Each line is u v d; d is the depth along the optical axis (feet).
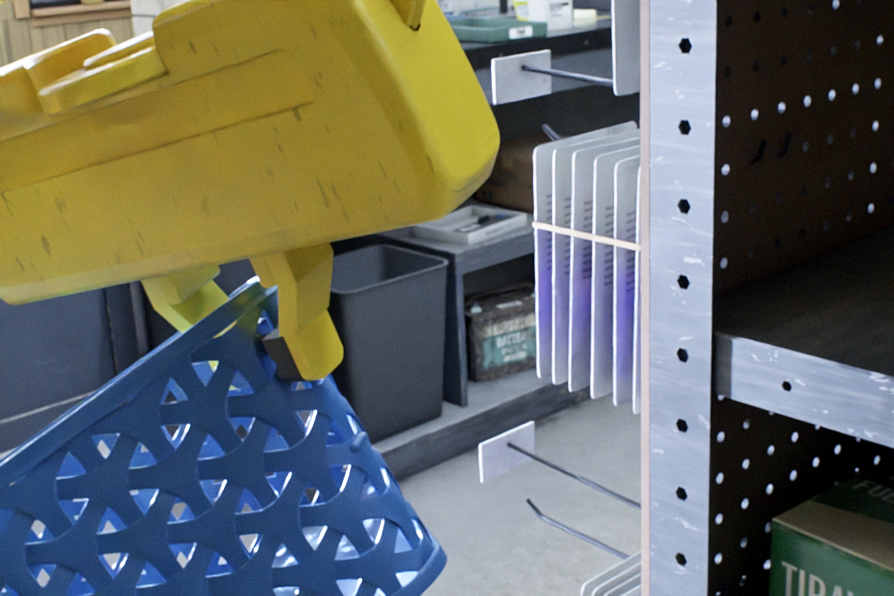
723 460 2.323
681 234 1.992
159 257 1.246
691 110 1.921
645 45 1.959
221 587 1.296
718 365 2.011
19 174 1.303
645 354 2.112
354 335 9.440
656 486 2.164
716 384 2.023
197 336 1.276
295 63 1.064
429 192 1.051
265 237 1.164
